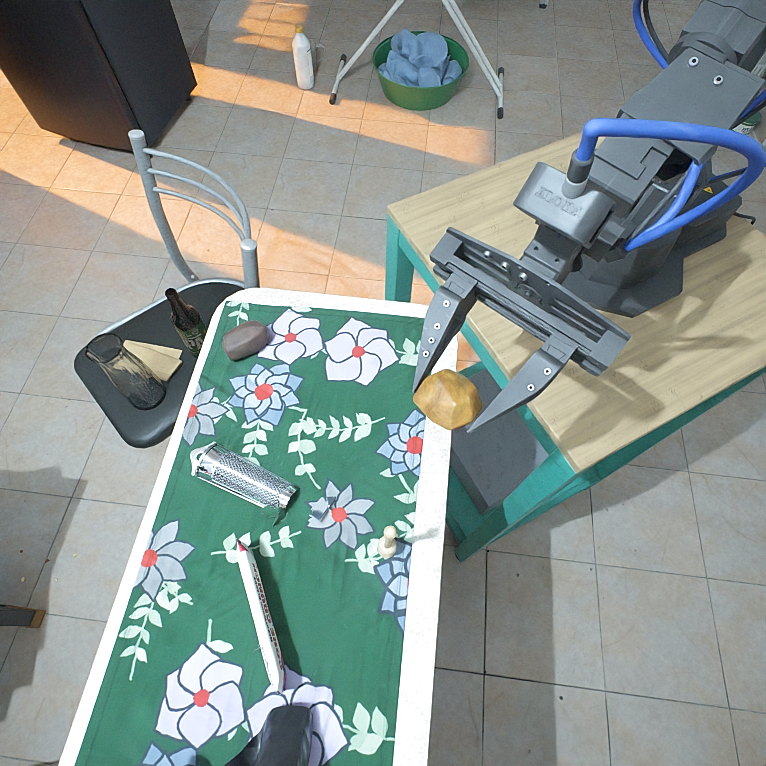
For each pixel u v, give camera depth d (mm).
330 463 586
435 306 349
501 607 1323
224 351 637
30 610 1276
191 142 2169
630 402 600
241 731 465
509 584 1350
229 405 620
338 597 519
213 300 1213
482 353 671
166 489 570
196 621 507
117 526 1410
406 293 913
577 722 1207
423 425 609
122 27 1778
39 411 1571
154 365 1106
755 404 1609
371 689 482
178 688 480
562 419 589
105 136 2018
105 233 1920
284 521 552
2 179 2051
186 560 535
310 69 2277
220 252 1882
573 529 1419
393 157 2138
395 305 694
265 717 470
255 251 817
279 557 537
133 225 1941
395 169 2103
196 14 2641
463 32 2081
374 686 483
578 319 344
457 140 2193
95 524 1412
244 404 621
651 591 1345
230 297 698
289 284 1815
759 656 1276
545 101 2328
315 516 551
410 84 2261
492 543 1399
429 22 2628
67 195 2012
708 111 331
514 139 2200
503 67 2449
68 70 1780
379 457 590
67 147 2145
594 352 325
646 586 1351
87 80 1800
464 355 1683
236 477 556
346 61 2459
